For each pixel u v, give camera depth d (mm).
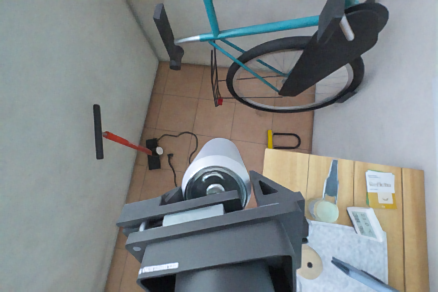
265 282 91
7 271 630
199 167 157
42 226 731
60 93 726
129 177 1332
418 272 490
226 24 1081
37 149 670
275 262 126
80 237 942
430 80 558
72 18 730
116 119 1091
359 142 829
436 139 474
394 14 734
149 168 1346
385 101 716
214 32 691
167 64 1524
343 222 526
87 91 854
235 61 800
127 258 1255
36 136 660
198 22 1098
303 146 1317
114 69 1013
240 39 1174
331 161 560
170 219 116
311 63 693
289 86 865
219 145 217
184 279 93
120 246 1273
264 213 99
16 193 623
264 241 91
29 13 586
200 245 98
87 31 807
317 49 623
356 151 840
